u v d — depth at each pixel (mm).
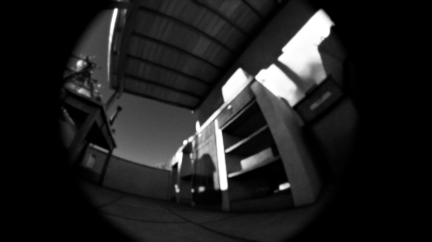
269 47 1541
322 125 439
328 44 356
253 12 1650
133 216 261
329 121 405
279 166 633
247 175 721
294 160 366
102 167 1200
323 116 444
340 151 307
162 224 252
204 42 2150
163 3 1308
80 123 746
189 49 2226
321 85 484
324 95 457
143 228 178
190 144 1512
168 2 1316
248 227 216
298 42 1028
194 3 1431
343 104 342
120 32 1417
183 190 1311
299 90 940
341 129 332
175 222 306
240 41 2219
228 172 725
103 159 1286
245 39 2184
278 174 851
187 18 1659
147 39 1737
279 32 1386
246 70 1952
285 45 1233
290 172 358
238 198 617
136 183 1420
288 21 1223
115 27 1307
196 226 269
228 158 811
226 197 595
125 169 1449
